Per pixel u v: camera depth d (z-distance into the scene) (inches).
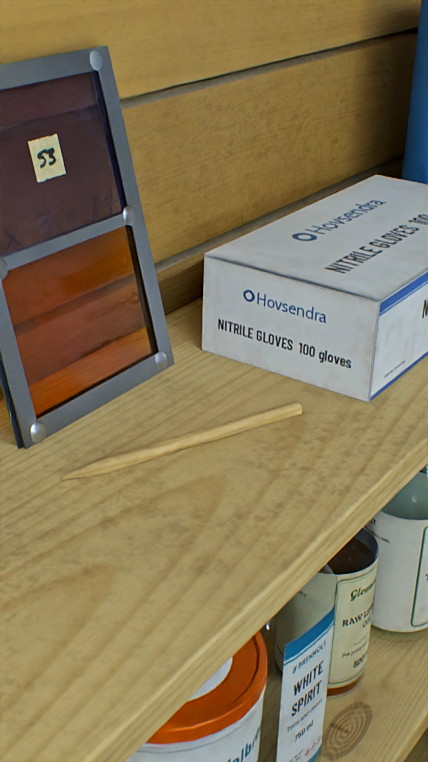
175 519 19.80
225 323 25.84
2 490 20.53
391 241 26.66
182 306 29.34
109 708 15.37
